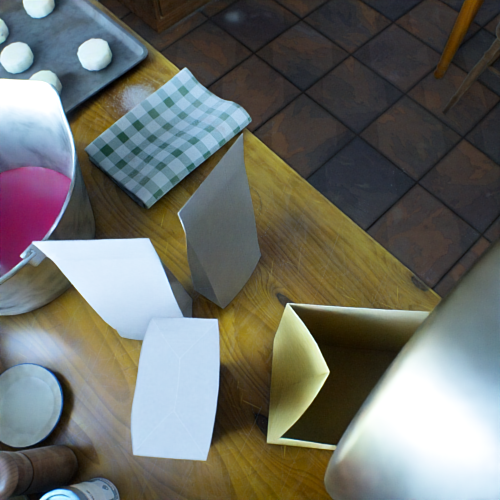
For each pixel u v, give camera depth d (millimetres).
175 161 687
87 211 605
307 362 400
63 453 535
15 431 571
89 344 620
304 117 1861
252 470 556
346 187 1731
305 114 1866
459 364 125
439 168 1755
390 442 134
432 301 634
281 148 1805
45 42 839
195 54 2004
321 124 1846
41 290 573
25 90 575
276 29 2053
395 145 1800
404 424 131
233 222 504
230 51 2006
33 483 450
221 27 2068
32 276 516
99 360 611
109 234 683
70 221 530
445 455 123
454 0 2122
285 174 717
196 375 330
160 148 712
